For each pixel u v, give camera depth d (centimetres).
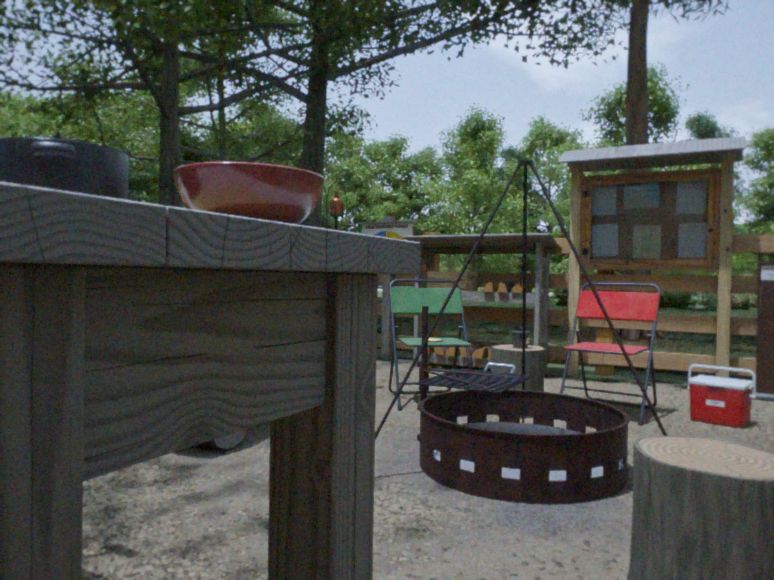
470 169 2689.5
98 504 218.0
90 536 191.2
